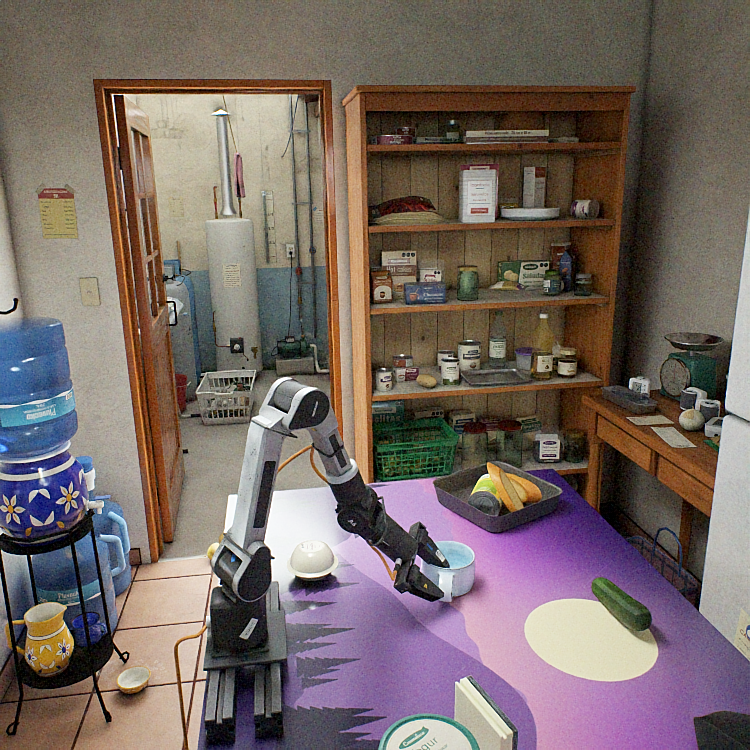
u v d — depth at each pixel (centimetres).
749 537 134.4
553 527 153.3
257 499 103.5
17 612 244.7
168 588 287.2
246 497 104.4
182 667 239.5
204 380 513.6
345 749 93.9
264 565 104.5
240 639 106.8
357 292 265.1
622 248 304.1
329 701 102.7
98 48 250.4
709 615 148.6
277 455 104.2
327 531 153.5
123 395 285.2
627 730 96.2
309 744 94.9
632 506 319.3
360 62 266.2
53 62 249.2
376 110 232.1
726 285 244.6
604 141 261.2
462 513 157.5
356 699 103.0
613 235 258.8
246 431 471.4
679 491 194.5
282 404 106.3
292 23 258.7
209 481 391.7
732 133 236.7
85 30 248.2
